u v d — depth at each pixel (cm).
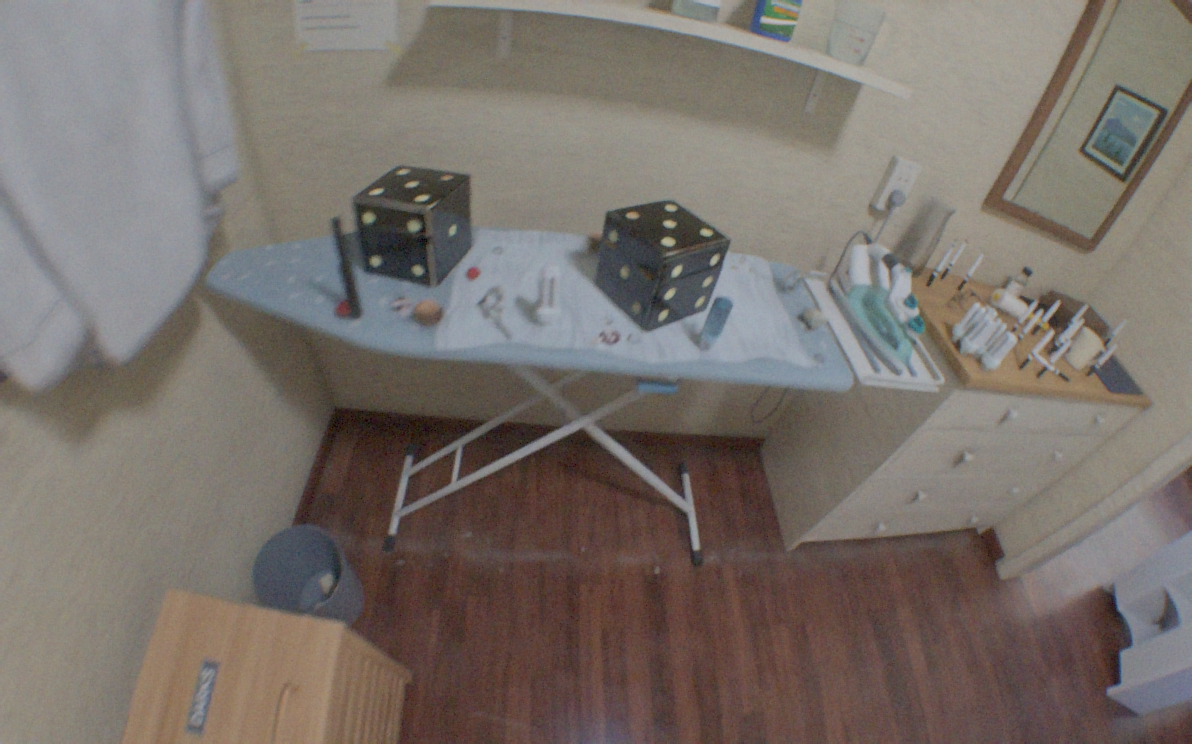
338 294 72.9
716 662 119.1
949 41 68.6
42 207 26.5
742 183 97.1
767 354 76.6
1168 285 86.8
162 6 34.2
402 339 67.9
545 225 105.0
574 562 135.7
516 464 156.4
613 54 76.8
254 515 101.3
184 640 52.9
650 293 70.8
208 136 50.8
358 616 113.2
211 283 71.2
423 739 95.3
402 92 80.0
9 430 35.7
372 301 72.8
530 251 88.1
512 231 91.6
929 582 141.6
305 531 104.6
